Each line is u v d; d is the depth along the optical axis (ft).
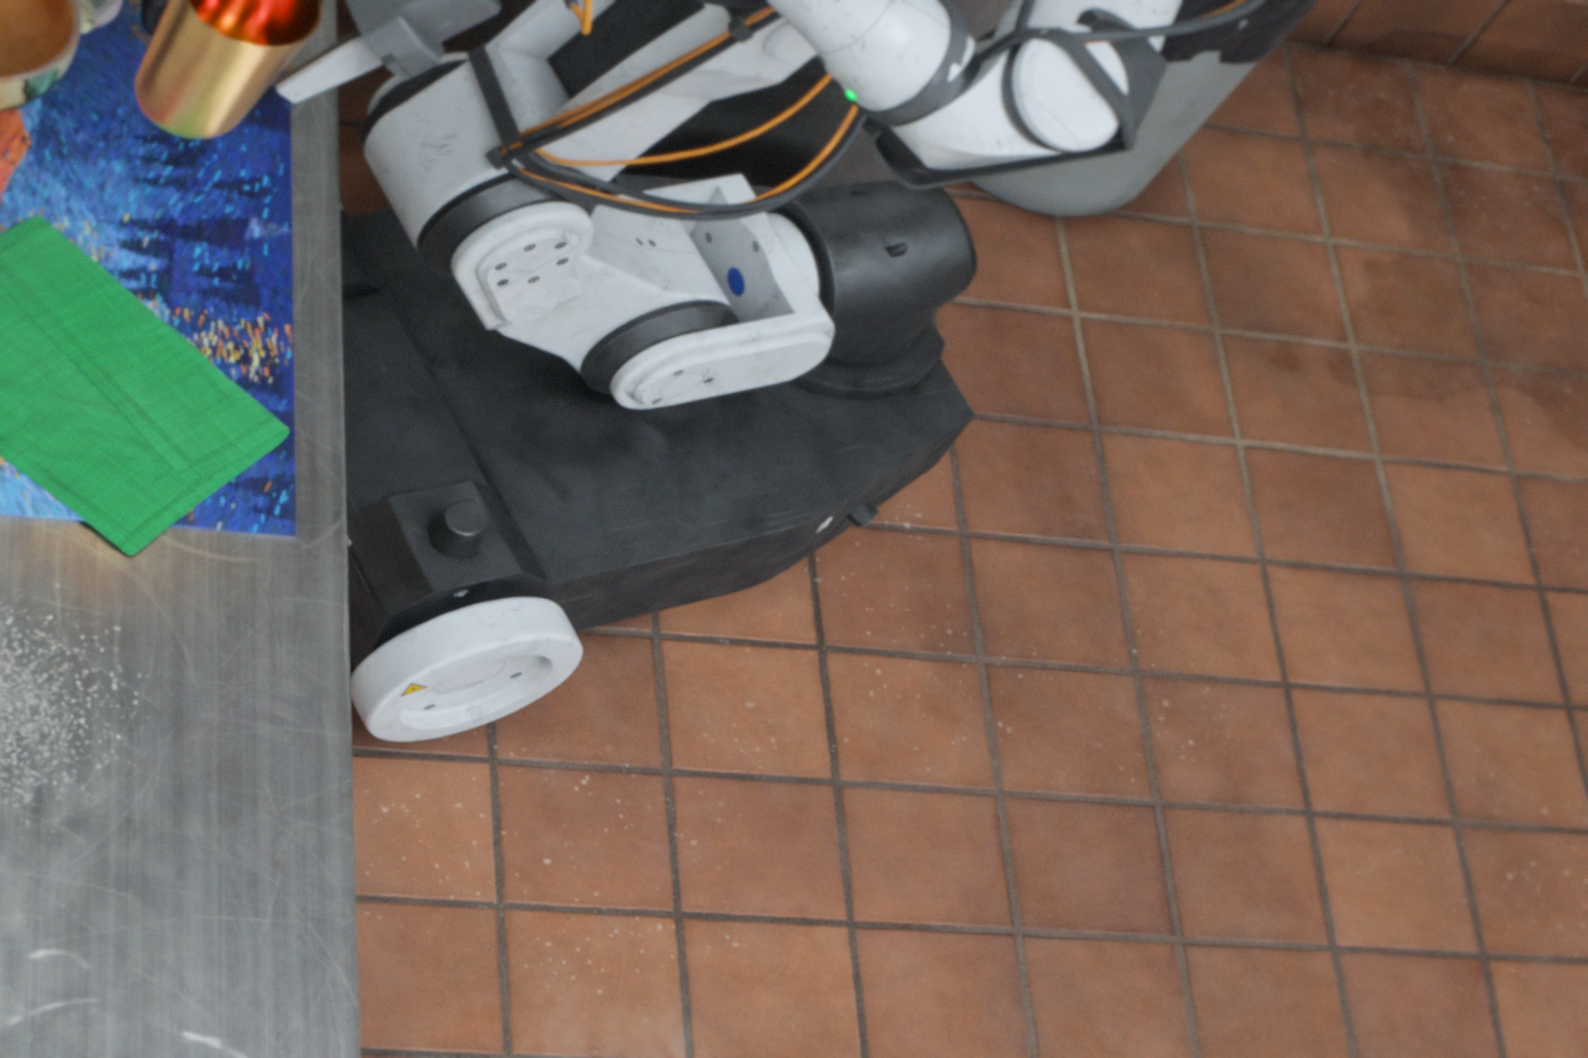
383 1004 8.524
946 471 9.877
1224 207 10.745
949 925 9.094
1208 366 10.373
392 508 8.455
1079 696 9.596
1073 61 5.396
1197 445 10.196
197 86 5.350
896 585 9.617
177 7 5.239
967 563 9.727
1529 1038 9.430
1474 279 10.899
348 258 8.814
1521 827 9.800
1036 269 10.381
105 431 5.979
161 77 5.384
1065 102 5.393
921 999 8.955
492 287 7.602
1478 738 9.923
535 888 8.808
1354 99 11.180
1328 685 9.866
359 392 8.689
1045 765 9.444
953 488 9.852
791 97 9.240
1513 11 11.092
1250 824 9.535
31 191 6.207
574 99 7.215
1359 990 9.352
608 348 8.489
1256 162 10.892
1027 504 9.897
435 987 8.587
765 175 9.634
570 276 7.794
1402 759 9.804
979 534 9.792
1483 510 10.390
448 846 8.801
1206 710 9.696
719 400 9.083
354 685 8.584
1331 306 10.653
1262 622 9.917
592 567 8.696
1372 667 9.947
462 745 8.965
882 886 9.098
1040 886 9.236
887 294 8.808
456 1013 8.566
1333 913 9.459
